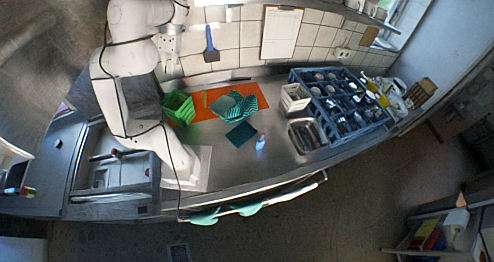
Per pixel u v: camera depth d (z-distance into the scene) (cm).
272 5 53.9
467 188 89.9
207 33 57.5
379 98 75.5
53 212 34.3
